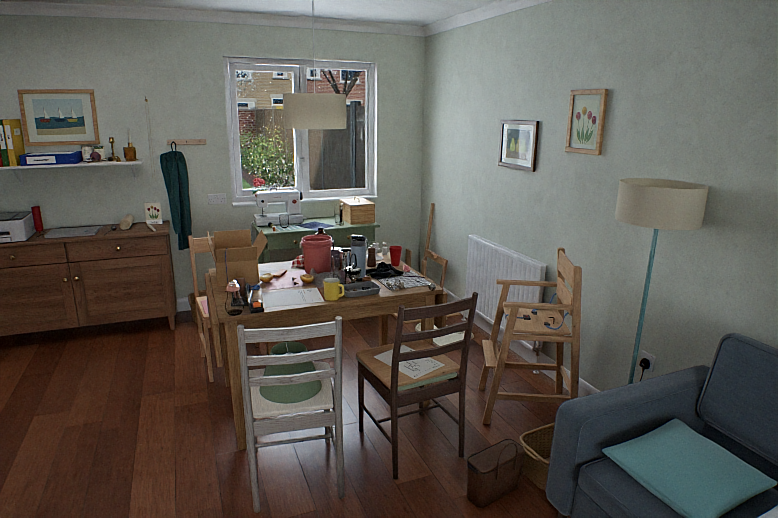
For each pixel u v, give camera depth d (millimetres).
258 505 2125
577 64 2813
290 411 2109
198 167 4056
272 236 3962
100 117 3694
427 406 2634
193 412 2844
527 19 3169
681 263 2325
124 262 3631
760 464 1878
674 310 2384
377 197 4680
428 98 4541
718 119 2084
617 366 2756
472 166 3965
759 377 1784
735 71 1991
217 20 3802
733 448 1979
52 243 3418
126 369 3299
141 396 2991
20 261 3369
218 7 3619
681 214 2021
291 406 2129
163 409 2864
